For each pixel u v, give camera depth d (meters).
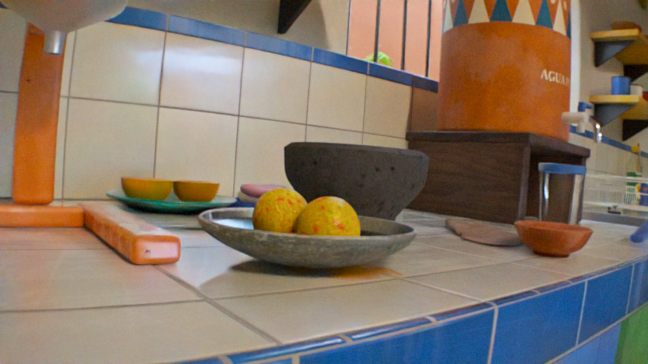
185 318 0.224
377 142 1.079
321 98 0.973
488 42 0.895
